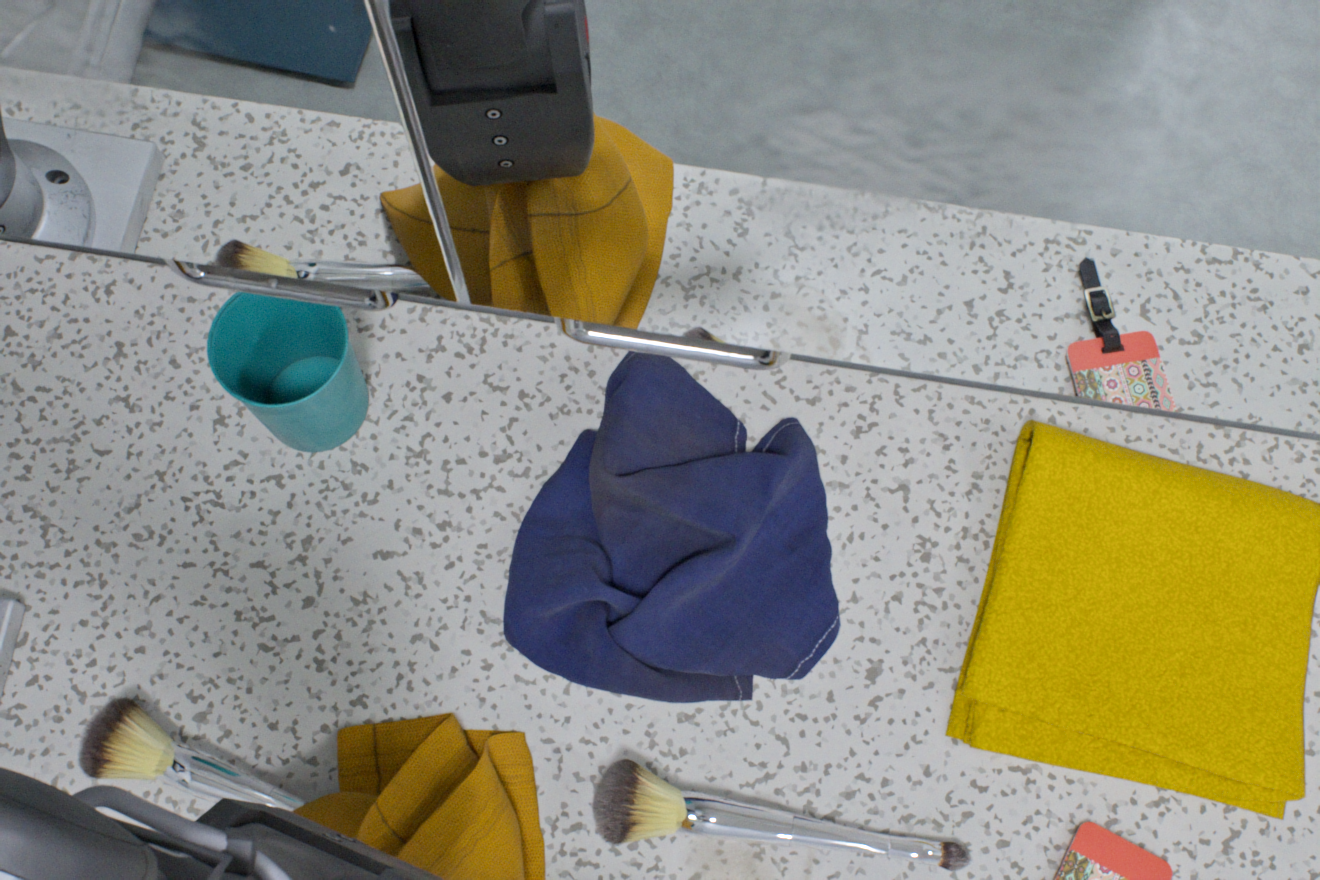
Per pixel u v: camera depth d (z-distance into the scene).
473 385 0.806
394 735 0.746
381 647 0.762
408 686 0.756
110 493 0.785
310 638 0.763
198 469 0.790
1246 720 0.737
